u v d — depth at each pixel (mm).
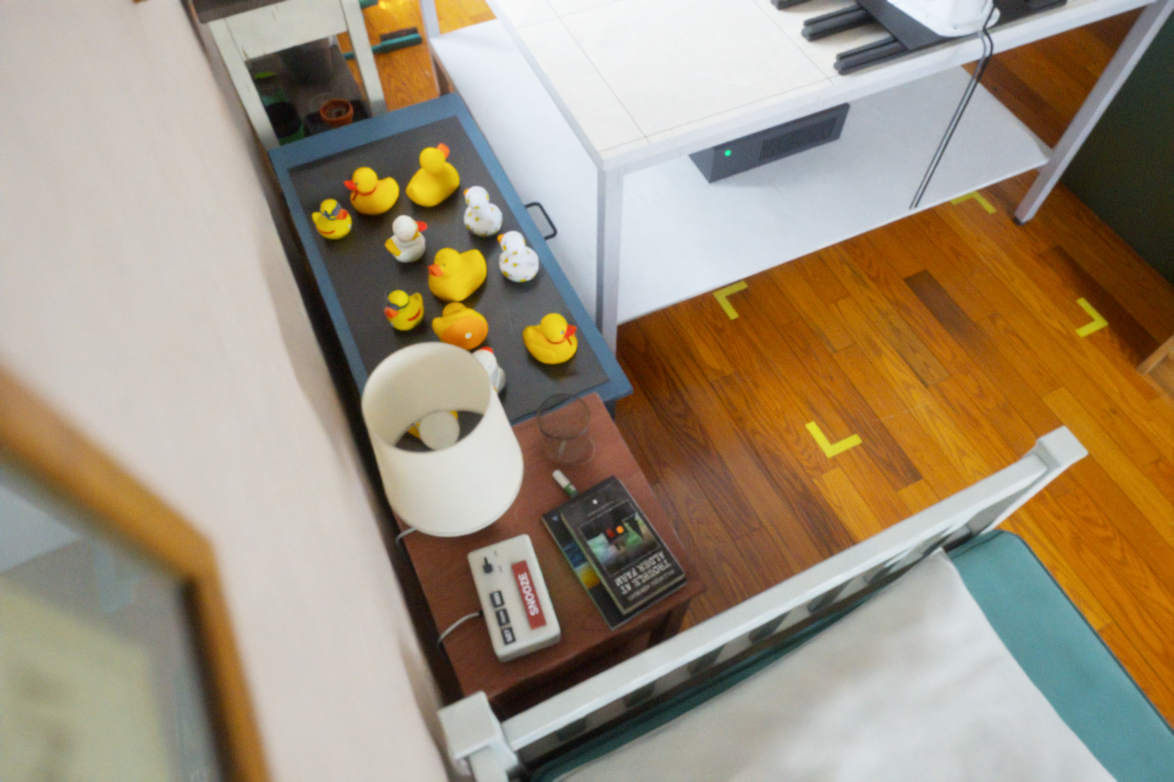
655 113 1360
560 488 1209
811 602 1270
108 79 560
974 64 2663
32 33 411
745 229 1971
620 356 2051
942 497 1845
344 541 792
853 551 1068
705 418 1956
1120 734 1096
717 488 1859
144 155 580
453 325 1394
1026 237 2261
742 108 1367
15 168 311
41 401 181
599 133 1334
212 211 817
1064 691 1127
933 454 1903
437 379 1027
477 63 2307
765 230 1969
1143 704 1119
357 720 516
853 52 1400
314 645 485
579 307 1511
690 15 1504
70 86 446
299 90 2265
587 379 1425
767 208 2007
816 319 2111
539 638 1034
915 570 1148
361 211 1615
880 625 1054
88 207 388
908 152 2113
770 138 2007
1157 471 1878
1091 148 2236
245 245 986
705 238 1955
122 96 586
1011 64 2664
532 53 1445
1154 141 2059
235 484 456
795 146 2078
